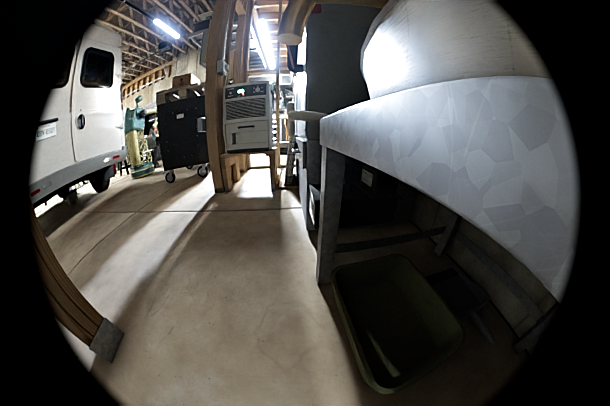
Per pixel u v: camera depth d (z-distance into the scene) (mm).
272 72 1506
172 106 1158
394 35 53
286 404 139
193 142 1417
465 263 399
